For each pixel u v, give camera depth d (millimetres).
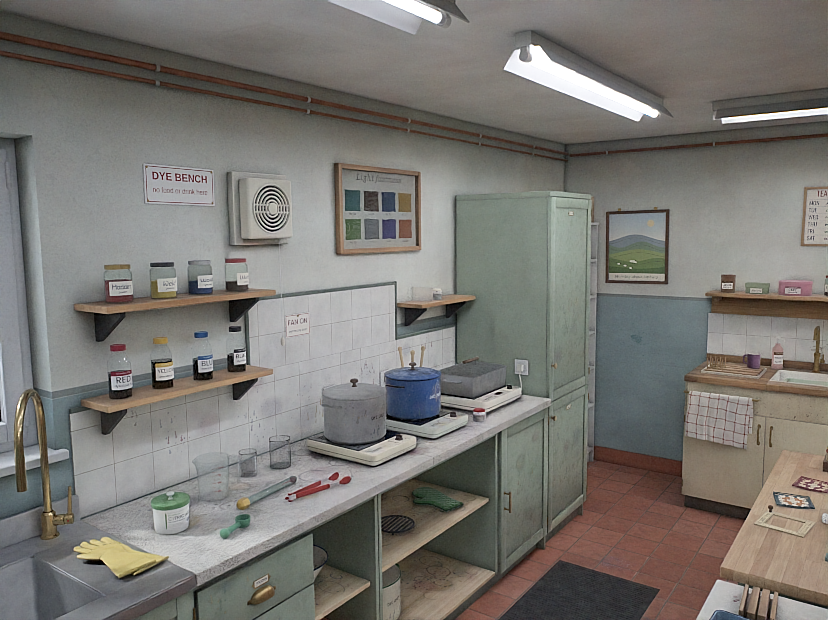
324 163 3119
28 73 2055
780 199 4456
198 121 2554
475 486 3439
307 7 1984
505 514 3425
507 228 3831
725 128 4530
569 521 4263
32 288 2171
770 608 1795
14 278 2143
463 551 3524
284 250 2947
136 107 2347
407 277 3695
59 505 2176
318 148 3082
